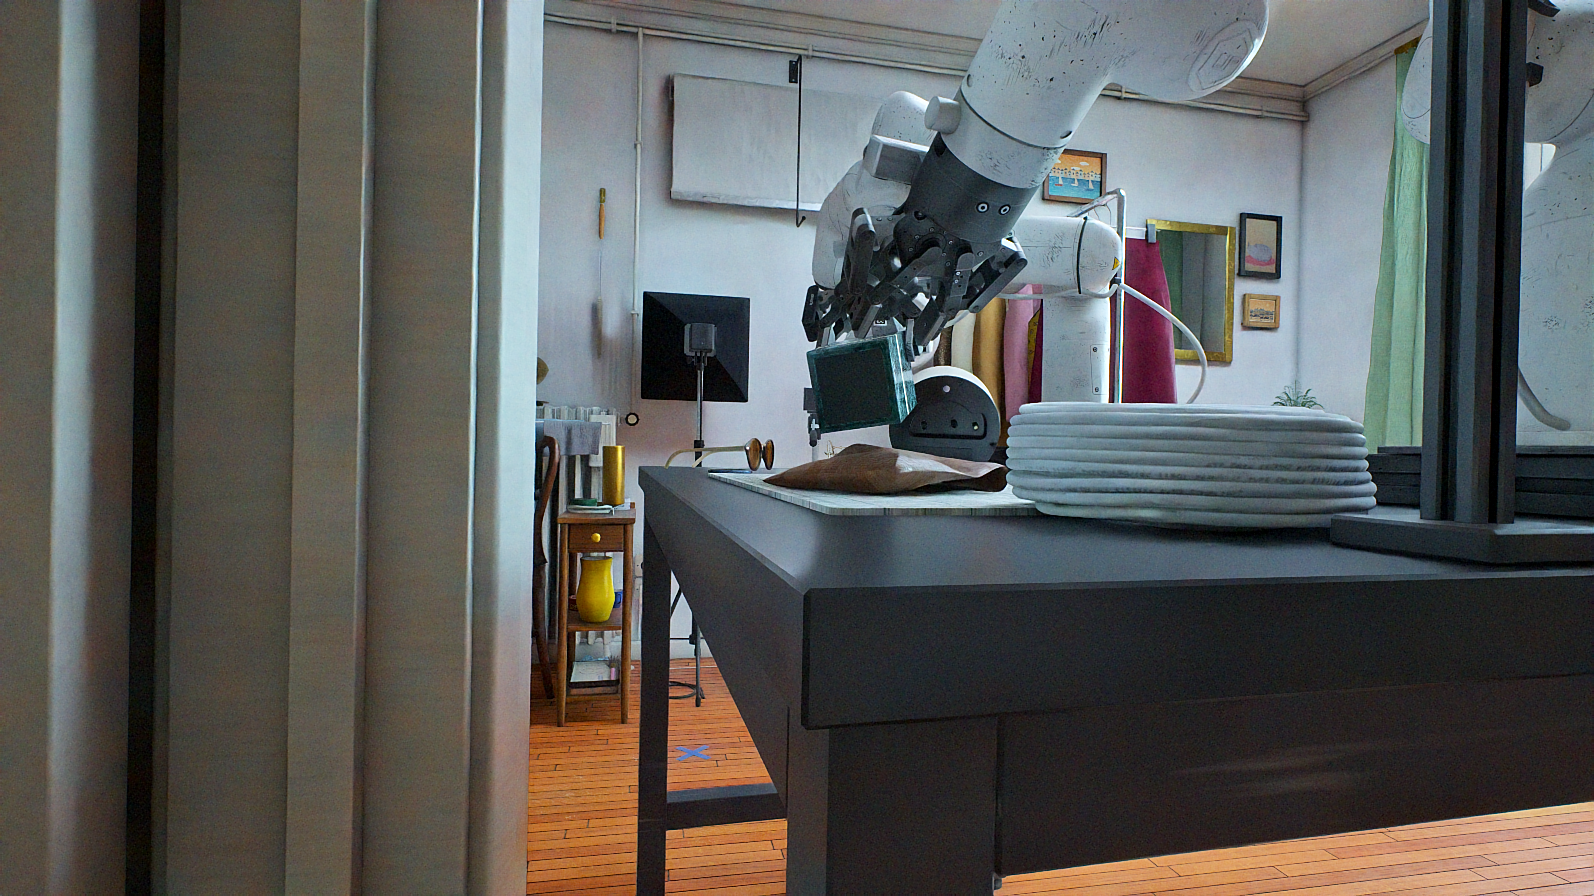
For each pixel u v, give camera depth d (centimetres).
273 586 28.7
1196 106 350.8
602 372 299.3
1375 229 328.5
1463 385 27.8
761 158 303.2
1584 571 24.7
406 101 29.5
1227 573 22.3
